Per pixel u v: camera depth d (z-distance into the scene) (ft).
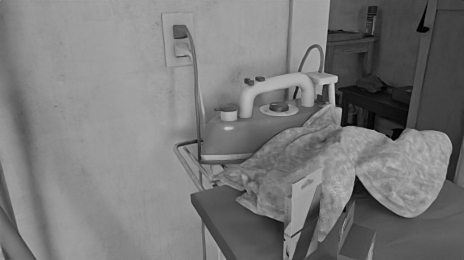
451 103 6.184
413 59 8.425
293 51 2.928
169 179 2.879
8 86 2.209
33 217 2.521
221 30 2.668
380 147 1.681
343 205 1.450
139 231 2.913
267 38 2.855
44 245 2.617
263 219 1.556
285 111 2.208
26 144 2.353
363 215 1.578
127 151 2.655
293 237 1.240
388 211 1.605
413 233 1.464
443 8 6.027
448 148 1.821
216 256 3.347
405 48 8.571
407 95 7.565
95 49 2.345
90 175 2.595
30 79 2.245
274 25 2.845
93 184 2.626
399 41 8.691
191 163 2.920
